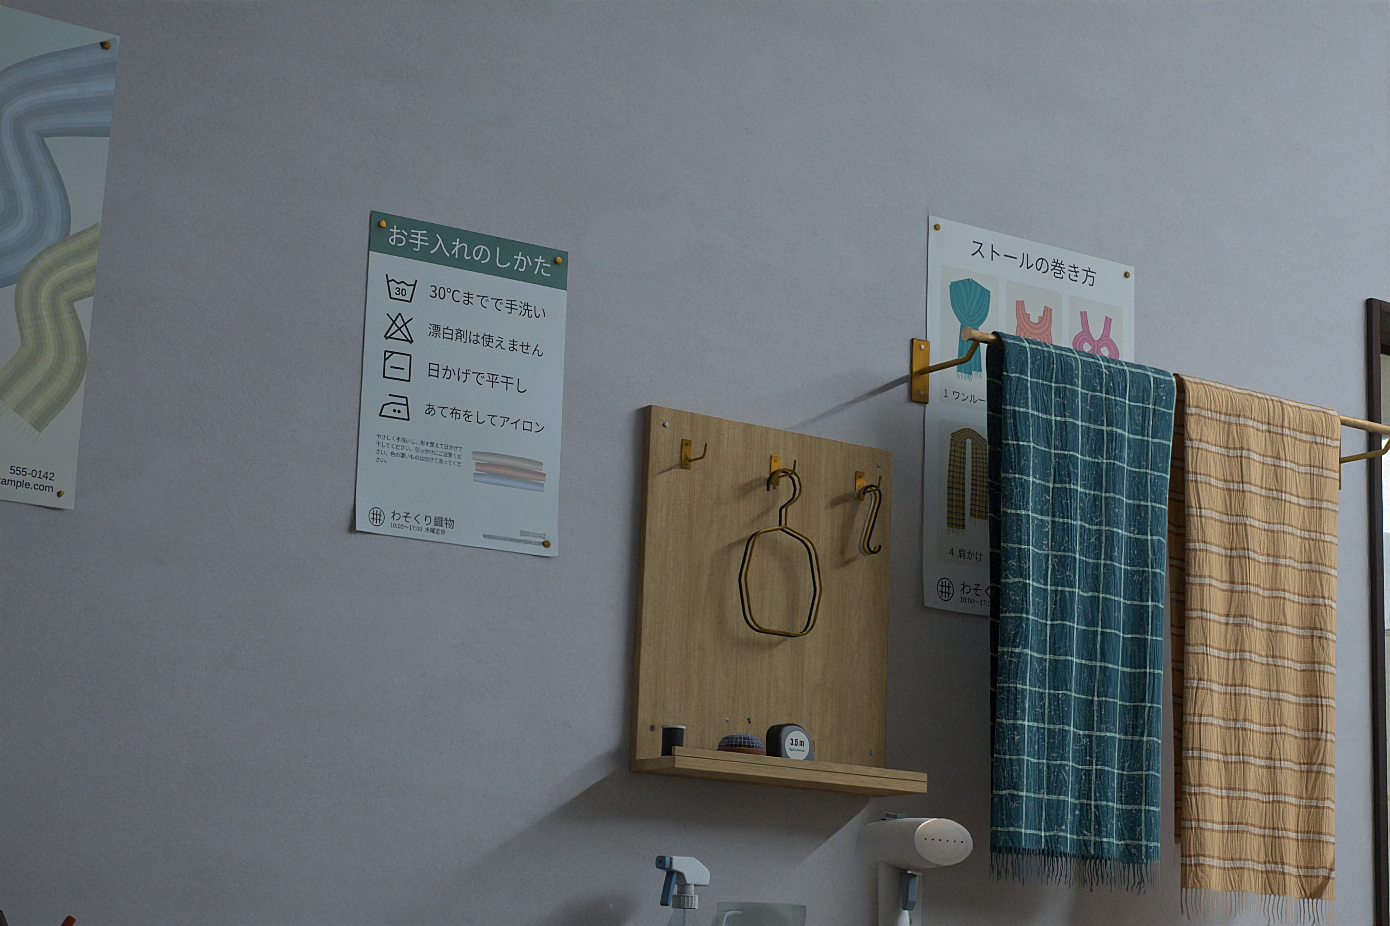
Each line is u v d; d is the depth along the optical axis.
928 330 3.808
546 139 3.476
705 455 3.526
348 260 3.276
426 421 3.300
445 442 3.312
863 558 3.655
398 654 3.232
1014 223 3.941
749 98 3.684
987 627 3.788
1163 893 3.906
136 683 3.030
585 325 3.466
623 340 3.497
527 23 3.486
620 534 3.447
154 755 3.030
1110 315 4.025
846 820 3.588
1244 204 4.240
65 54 3.098
